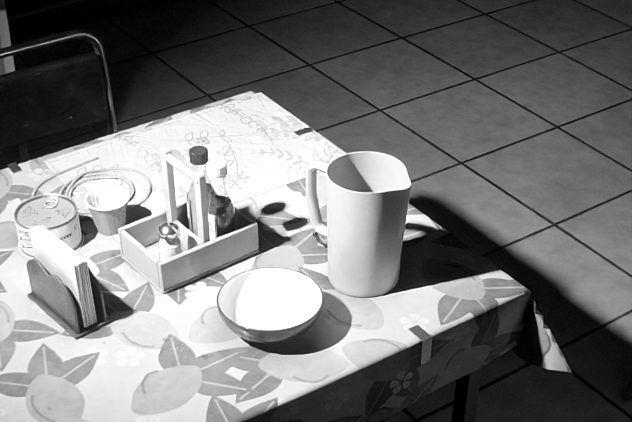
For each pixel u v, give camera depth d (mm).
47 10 4382
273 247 1843
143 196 1963
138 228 1800
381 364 1628
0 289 1747
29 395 1550
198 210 1722
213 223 1767
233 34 4179
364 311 1709
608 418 2532
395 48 4084
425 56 4032
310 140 2119
